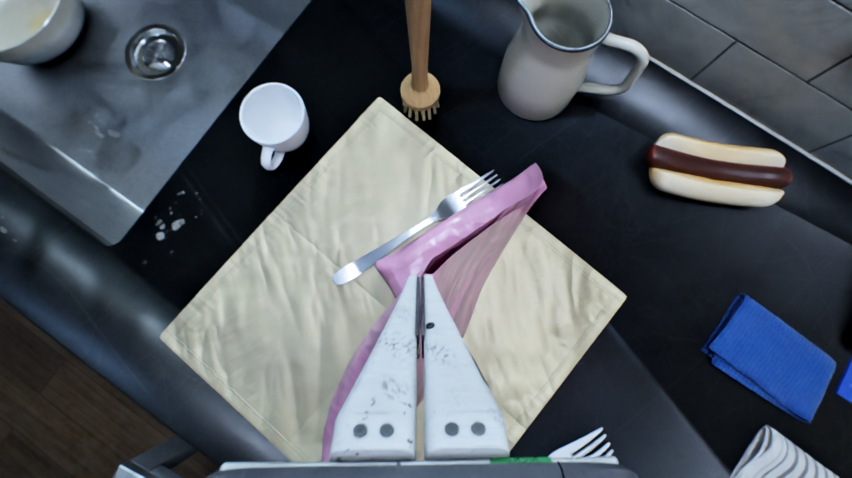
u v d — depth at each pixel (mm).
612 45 377
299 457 428
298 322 448
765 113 470
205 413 434
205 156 476
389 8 506
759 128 488
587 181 476
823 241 468
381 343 168
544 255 462
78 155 736
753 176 435
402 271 433
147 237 461
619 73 496
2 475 1269
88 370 1320
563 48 360
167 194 469
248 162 475
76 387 1311
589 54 378
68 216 479
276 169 474
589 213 470
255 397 436
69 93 756
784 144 485
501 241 362
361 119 483
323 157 476
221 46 775
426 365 161
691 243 466
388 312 242
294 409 435
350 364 285
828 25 356
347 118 484
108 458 1281
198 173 473
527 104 451
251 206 468
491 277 458
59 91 757
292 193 469
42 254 457
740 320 440
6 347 1327
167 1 788
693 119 489
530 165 478
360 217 466
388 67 494
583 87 454
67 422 1295
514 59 419
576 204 472
